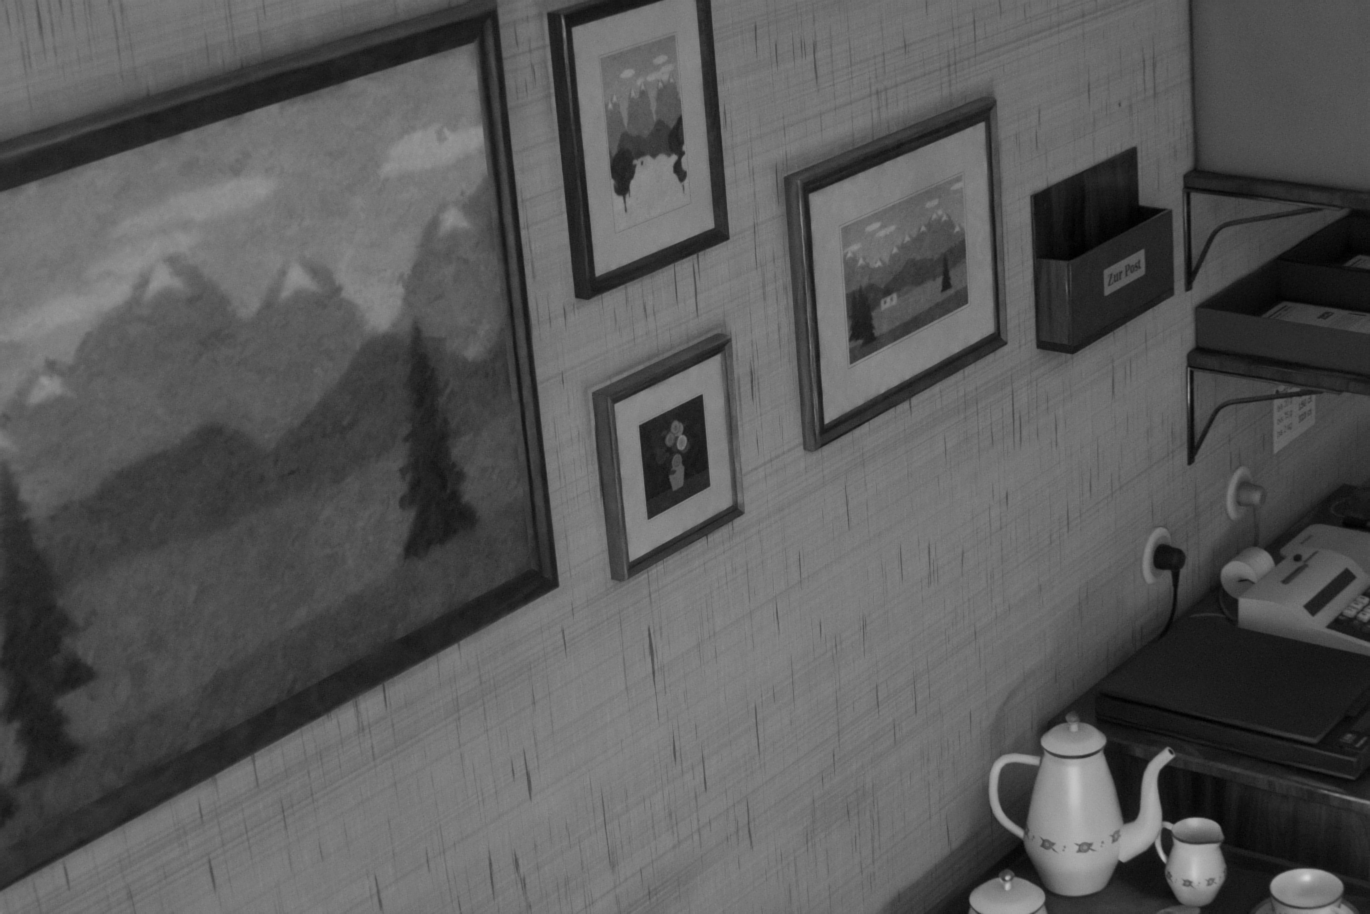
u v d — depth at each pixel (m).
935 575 2.945
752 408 2.598
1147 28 3.154
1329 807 2.969
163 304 1.928
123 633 1.948
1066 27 2.989
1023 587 3.121
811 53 2.580
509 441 2.283
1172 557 3.367
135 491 1.936
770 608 2.683
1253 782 3.016
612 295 2.388
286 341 2.041
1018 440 3.050
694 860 2.647
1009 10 2.878
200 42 1.929
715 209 2.469
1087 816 2.925
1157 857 3.052
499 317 2.245
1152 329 3.291
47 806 1.910
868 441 2.783
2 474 1.827
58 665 1.899
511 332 2.258
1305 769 3.001
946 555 2.958
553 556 2.351
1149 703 3.123
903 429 2.837
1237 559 3.433
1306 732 2.999
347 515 2.131
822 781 2.823
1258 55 3.179
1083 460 3.193
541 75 2.256
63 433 1.868
